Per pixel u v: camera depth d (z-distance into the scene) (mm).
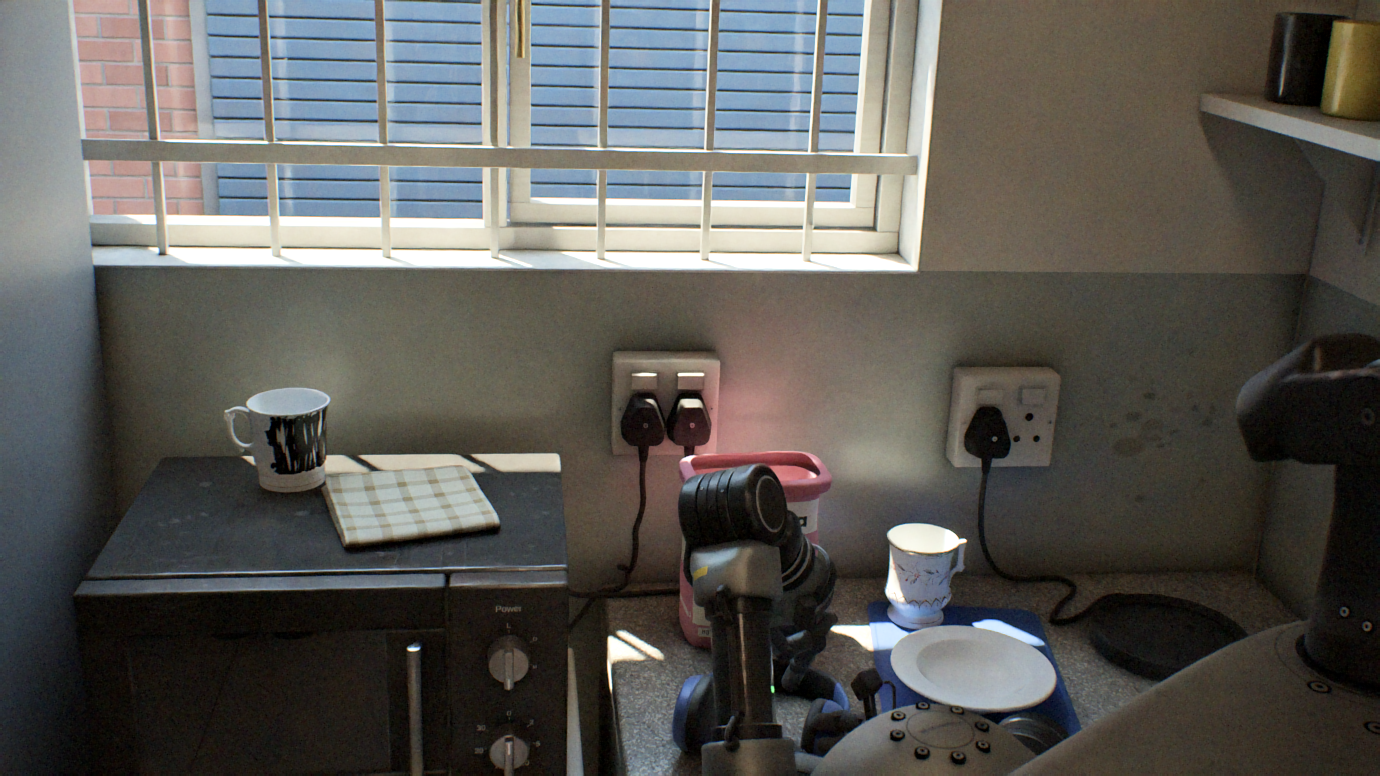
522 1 1547
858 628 1620
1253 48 1609
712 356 1617
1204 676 665
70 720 1429
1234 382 1742
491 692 1296
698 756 1358
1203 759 597
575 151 1583
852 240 1709
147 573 1254
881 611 1658
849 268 1639
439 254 1623
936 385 1691
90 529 1496
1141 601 1680
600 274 1594
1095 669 1551
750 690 1113
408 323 1583
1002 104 1592
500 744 1289
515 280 1584
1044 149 1615
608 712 1576
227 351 1567
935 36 1566
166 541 1318
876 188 1716
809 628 1247
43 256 1348
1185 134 1631
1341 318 1638
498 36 1580
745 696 1112
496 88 1556
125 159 1523
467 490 1437
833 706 1323
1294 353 686
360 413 1609
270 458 1424
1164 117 1621
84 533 1475
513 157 1576
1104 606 1659
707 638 1550
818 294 1635
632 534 1652
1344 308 1632
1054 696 1488
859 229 1719
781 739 1102
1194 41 1598
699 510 1160
